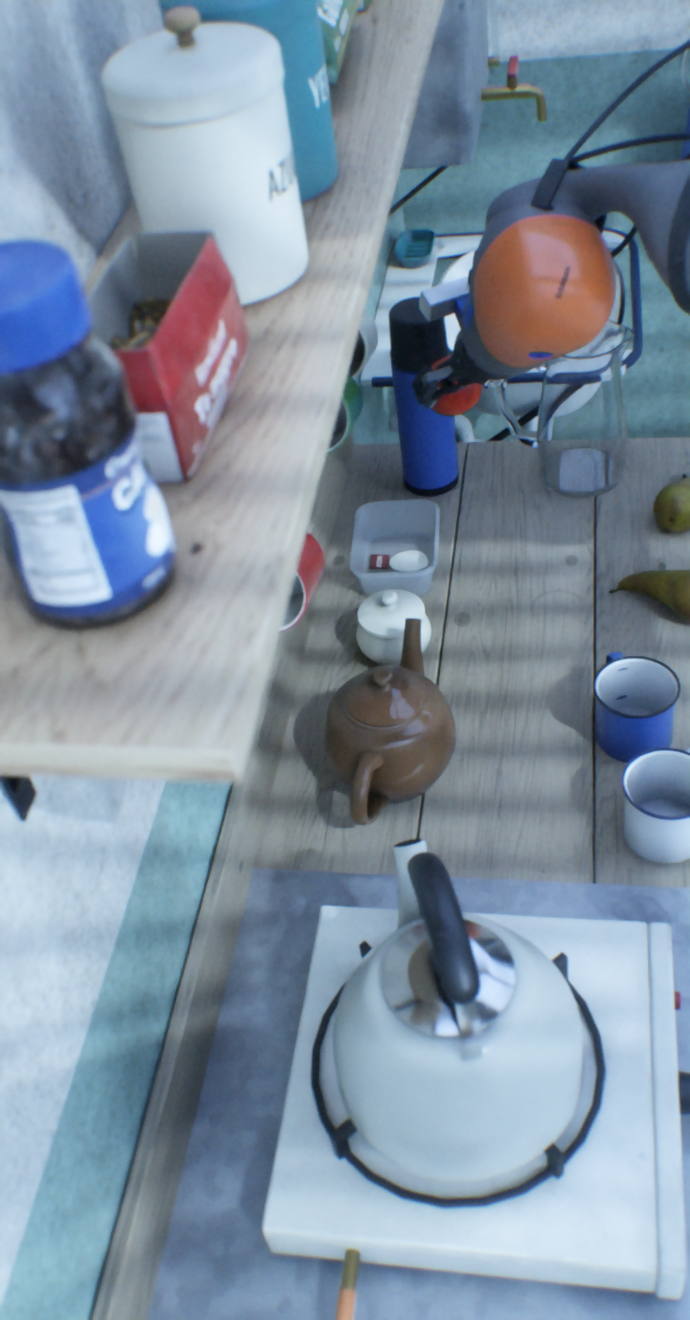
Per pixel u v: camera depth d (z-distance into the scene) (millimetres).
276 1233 955
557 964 1046
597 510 1625
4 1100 766
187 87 709
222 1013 1163
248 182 755
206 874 1176
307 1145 998
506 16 2093
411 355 1537
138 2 967
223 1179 1050
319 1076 1039
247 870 1253
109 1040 937
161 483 676
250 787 1260
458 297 1329
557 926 1114
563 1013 925
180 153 735
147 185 761
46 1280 831
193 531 642
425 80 1645
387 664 1436
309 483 669
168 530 601
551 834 1264
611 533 1588
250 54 725
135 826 986
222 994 1171
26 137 778
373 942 1125
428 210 2353
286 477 666
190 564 623
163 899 1055
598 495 1647
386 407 2201
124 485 559
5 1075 767
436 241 2219
